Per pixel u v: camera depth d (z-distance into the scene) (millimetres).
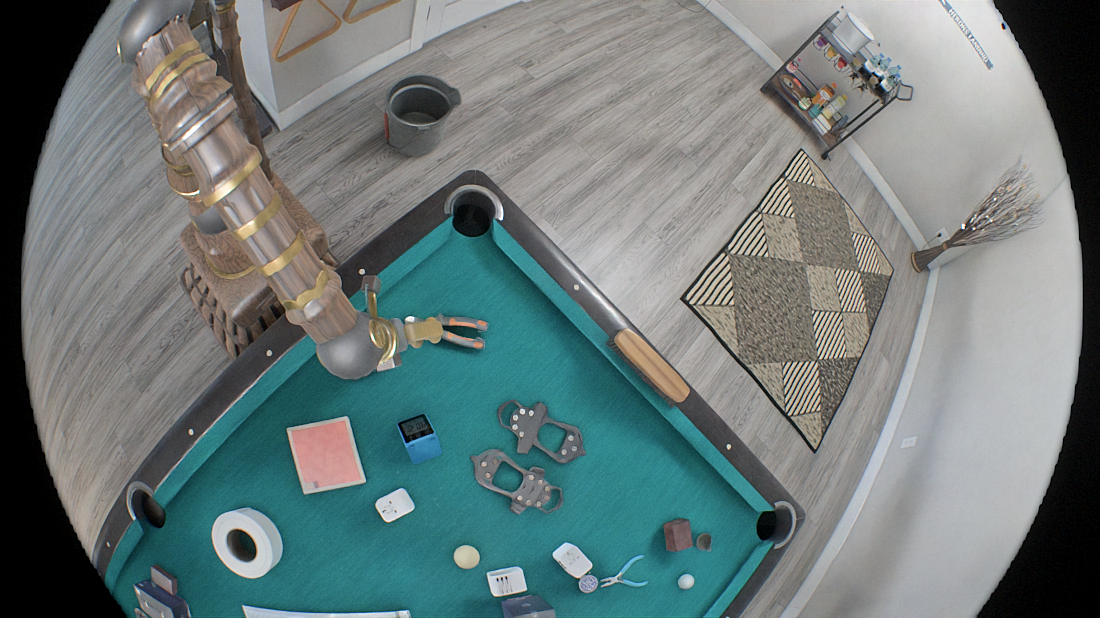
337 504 960
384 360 726
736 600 1101
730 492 1241
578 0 2796
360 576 917
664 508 1175
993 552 886
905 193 3009
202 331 1601
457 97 1990
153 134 1721
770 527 1339
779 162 2837
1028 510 768
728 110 2841
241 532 855
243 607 775
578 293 1246
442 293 1187
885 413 2515
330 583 888
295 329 1015
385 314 1130
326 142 2005
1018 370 1511
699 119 2720
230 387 924
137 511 732
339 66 1944
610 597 1061
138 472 763
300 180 1918
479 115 2276
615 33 2772
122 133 1646
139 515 732
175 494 816
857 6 2316
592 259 2204
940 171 2621
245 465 914
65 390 1193
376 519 976
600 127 2464
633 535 1131
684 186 2504
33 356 1056
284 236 499
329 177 1962
